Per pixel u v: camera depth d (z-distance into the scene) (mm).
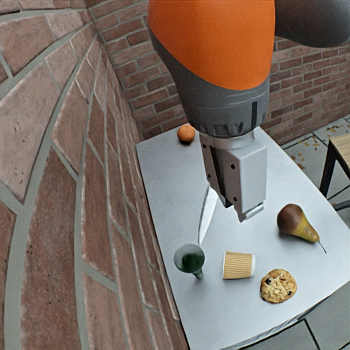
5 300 87
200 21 164
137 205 545
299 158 1738
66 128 286
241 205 293
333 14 193
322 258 418
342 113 1881
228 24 165
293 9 225
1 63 158
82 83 446
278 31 273
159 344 257
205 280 474
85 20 759
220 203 614
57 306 129
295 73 1492
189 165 751
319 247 438
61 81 322
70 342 117
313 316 914
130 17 1042
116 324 192
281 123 1752
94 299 183
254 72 200
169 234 588
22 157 164
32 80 218
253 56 188
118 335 182
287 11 233
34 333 92
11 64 175
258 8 161
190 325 405
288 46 1346
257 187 289
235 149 270
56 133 249
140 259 382
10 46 175
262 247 490
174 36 186
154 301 339
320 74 1543
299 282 401
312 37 241
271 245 486
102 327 166
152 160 820
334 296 942
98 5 953
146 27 1101
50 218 178
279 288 384
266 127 1733
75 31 535
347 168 763
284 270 414
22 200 147
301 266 425
